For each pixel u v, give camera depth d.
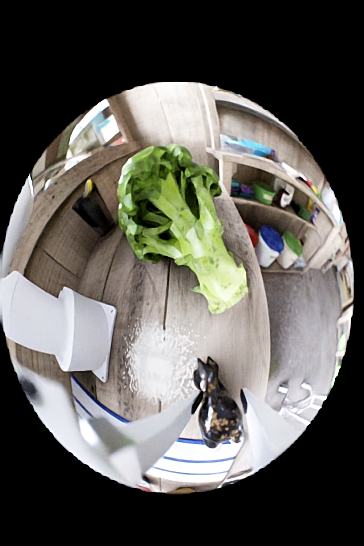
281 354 0.585
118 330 0.154
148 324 0.147
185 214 0.086
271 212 0.680
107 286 0.194
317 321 0.444
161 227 0.100
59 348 0.067
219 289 0.089
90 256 0.264
